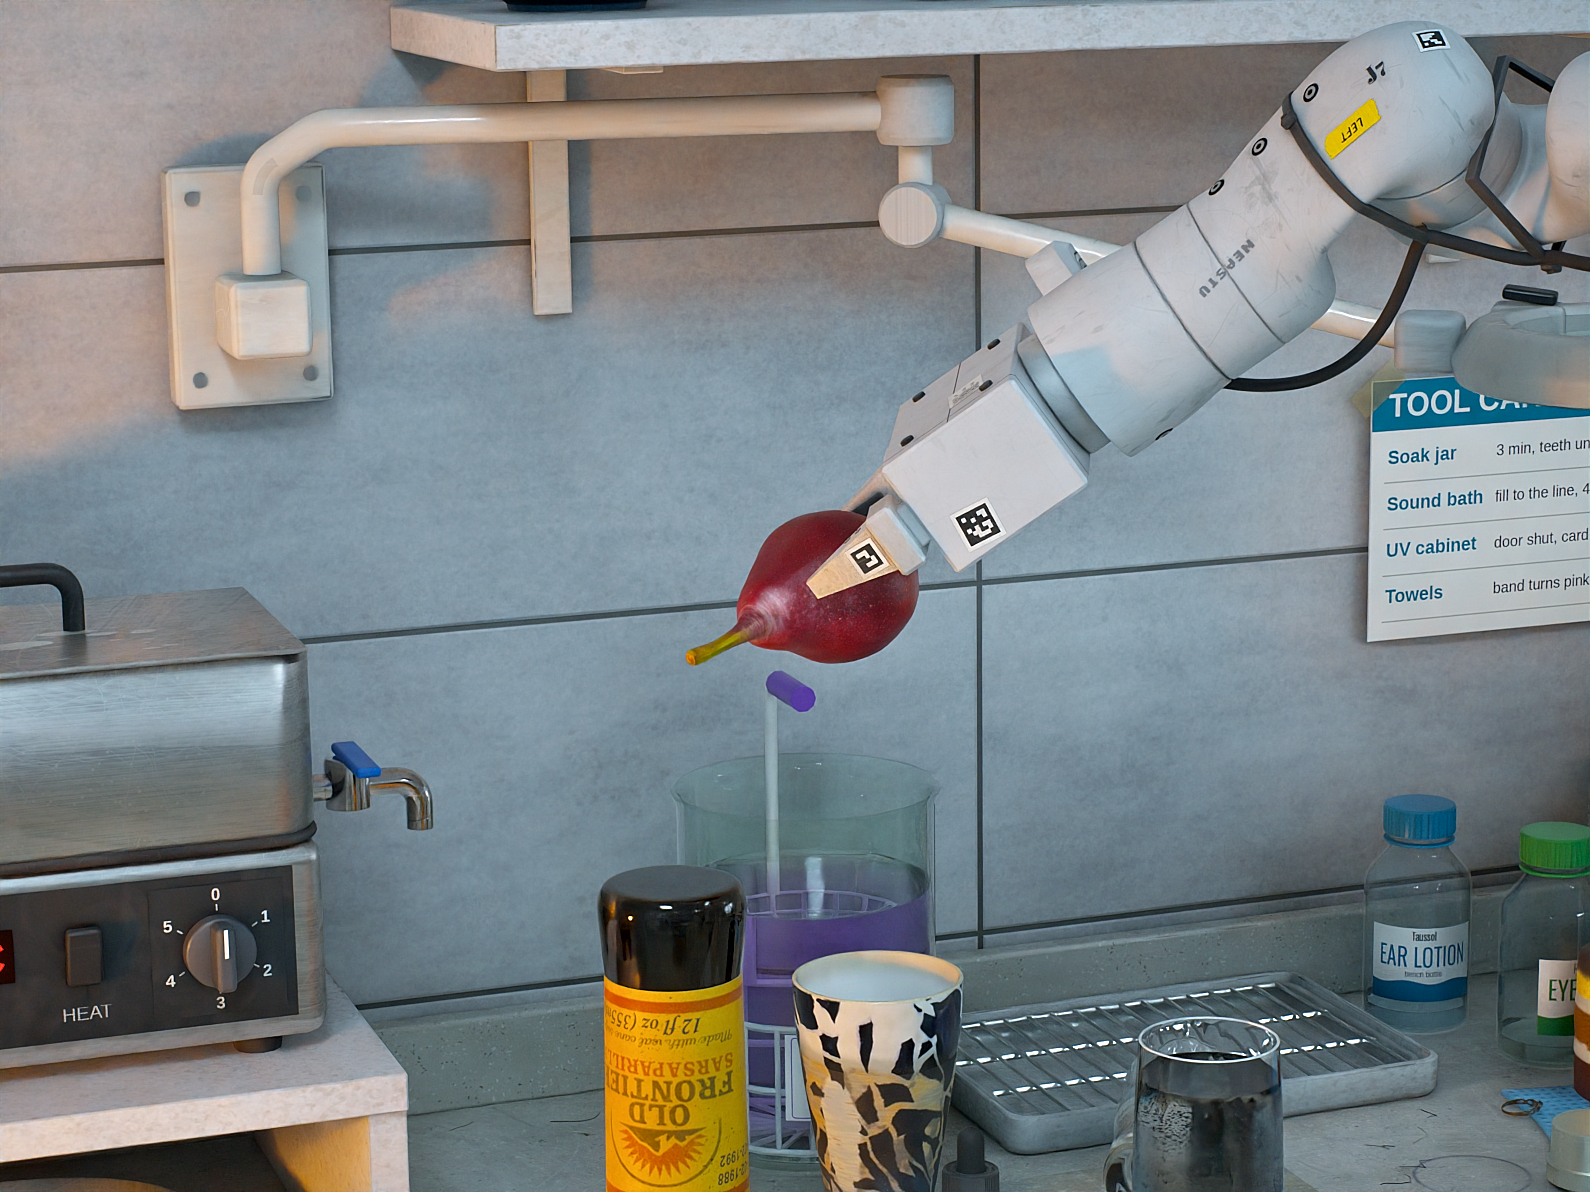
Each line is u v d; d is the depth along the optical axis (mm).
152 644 1636
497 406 1908
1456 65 1424
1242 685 2086
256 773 1628
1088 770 2063
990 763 2042
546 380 1914
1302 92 1461
